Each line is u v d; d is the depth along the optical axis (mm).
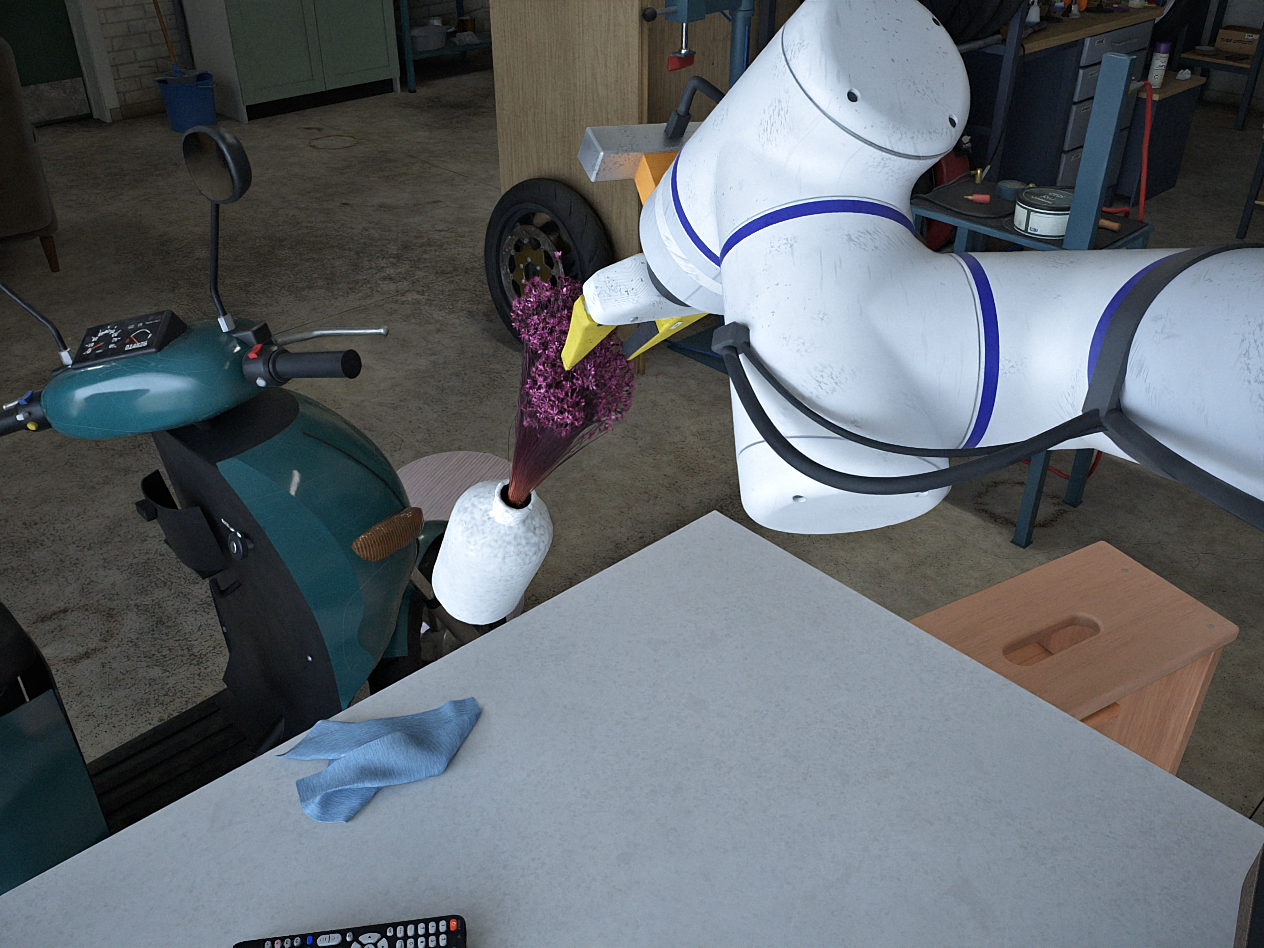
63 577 2755
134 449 3277
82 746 2277
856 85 502
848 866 1003
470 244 4714
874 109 502
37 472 3167
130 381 1423
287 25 6255
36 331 3966
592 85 3319
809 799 1069
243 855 1009
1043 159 4670
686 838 1029
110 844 1018
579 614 1303
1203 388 394
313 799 1052
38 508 3012
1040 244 2530
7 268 4469
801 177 529
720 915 960
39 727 1454
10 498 3053
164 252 4623
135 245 4690
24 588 2716
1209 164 5773
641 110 3231
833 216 521
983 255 538
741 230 544
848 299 509
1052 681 1485
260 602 1770
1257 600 2704
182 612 2643
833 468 488
